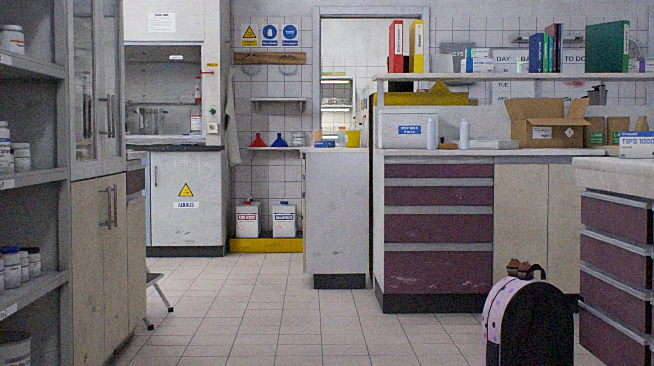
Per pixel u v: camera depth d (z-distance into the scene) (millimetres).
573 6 7046
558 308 2847
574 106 4689
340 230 4995
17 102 2639
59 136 2608
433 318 4208
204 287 5074
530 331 2830
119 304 3330
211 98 6193
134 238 3614
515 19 7034
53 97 2641
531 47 4829
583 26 7050
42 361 2688
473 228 4240
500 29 7037
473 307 4335
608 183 2463
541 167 4230
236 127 7036
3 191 2654
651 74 4719
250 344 3685
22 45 2418
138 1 6143
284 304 4559
